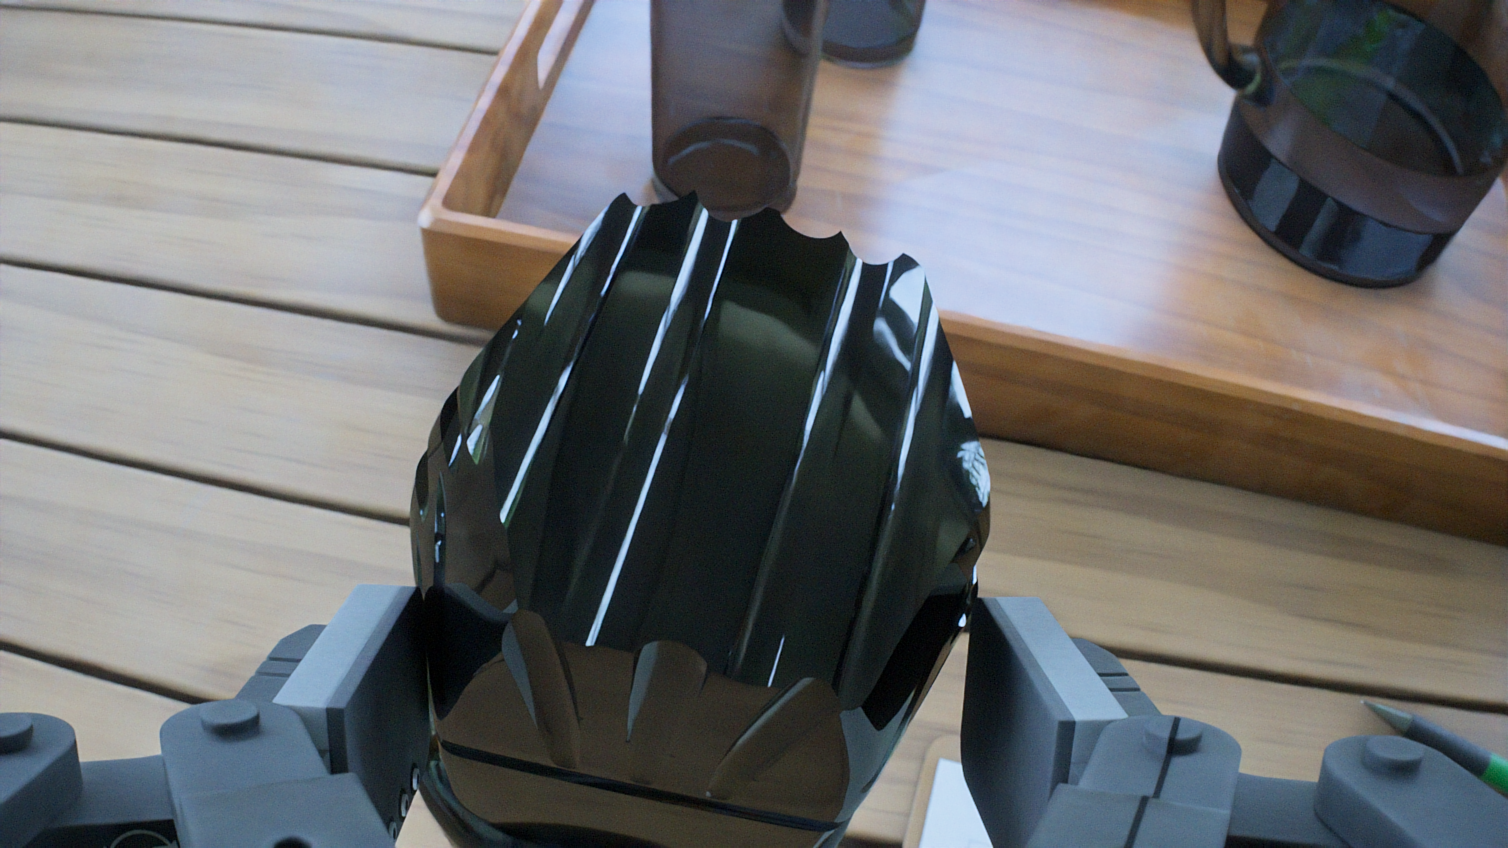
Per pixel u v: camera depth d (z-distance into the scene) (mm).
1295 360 496
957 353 443
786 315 132
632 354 127
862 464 127
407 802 135
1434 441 422
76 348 478
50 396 465
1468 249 540
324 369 479
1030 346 434
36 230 511
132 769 104
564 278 132
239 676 409
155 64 571
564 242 445
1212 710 420
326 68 571
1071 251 520
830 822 159
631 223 137
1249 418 435
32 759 94
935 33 592
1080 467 472
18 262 505
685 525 120
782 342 131
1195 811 83
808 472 126
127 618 417
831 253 138
